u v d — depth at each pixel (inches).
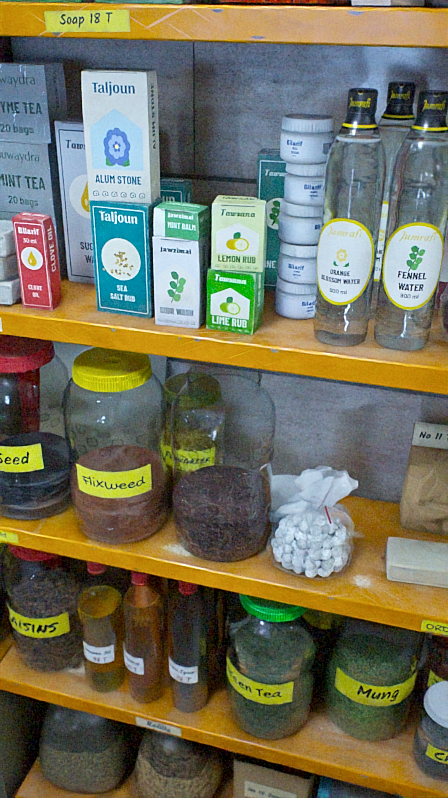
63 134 40.74
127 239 37.96
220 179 45.61
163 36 31.41
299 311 39.56
